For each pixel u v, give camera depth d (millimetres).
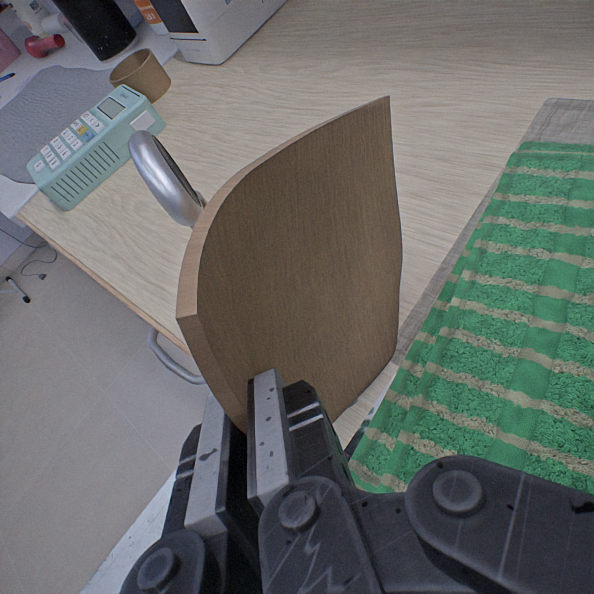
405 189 322
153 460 1322
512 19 379
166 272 386
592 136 278
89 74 796
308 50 504
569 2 360
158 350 467
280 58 522
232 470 65
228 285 91
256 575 60
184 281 65
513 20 378
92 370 1660
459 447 200
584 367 195
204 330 61
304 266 161
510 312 223
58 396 1660
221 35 559
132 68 631
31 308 2084
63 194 515
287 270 147
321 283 179
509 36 368
